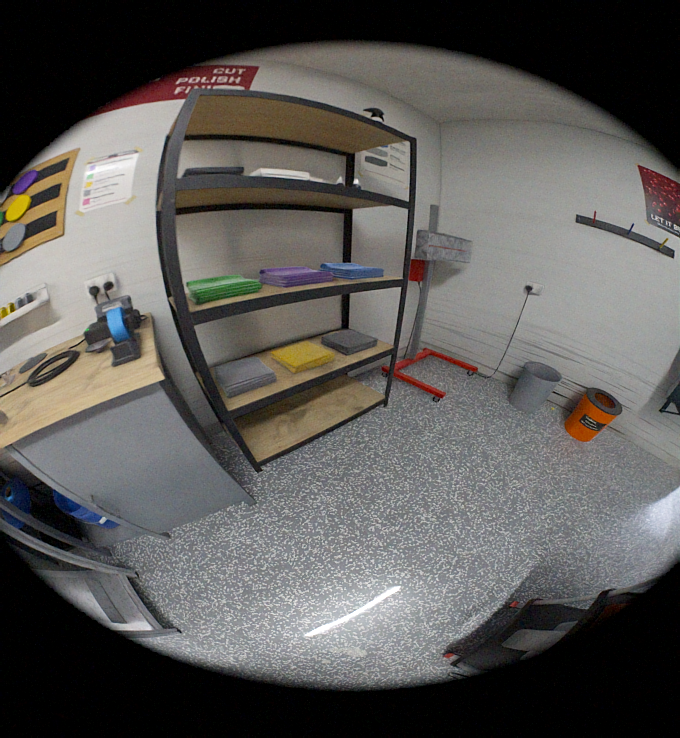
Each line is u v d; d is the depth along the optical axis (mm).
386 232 1304
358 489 979
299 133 512
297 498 918
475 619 272
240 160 567
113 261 528
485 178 1062
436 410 1501
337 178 883
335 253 1175
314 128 474
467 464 1092
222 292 620
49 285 365
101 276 505
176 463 511
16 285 231
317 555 656
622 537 364
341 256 1210
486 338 1783
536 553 529
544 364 1441
